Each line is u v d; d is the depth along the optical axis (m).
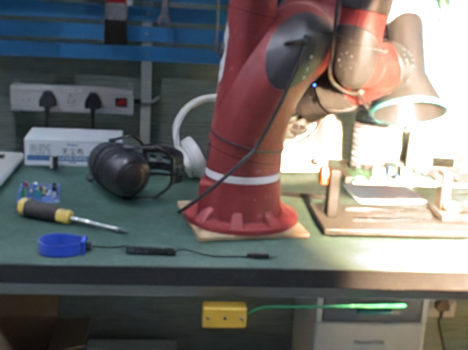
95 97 1.742
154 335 2.043
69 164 1.674
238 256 1.211
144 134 1.835
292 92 1.250
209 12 1.761
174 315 2.032
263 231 1.289
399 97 1.435
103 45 1.762
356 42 1.243
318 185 1.638
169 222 1.356
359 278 1.193
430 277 1.203
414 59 1.482
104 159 1.442
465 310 2.103
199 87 1.865
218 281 1.174
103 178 1.438
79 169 1.656
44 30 1.741
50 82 1.830
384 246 1.298
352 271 1.188
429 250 1.249
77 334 1.773
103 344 1.919
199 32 1.772
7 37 1.792
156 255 1.202
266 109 1.247
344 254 1.251
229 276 1.173
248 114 1.253
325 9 1.394
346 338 1.723
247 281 1.178
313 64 1.249
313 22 1.250
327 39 1.261
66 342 1.740
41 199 1.433
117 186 1.418
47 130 1.737
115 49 1.767
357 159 1.760
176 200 1.482
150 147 1.454
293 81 1.239
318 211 1.406
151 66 1.791
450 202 1.370
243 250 1.244
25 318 1.859
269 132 1.269
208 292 1.225
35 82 1.827
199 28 1.824
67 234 1.215
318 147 1.710
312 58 1.240
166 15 1.713
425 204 1.547
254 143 1.271
